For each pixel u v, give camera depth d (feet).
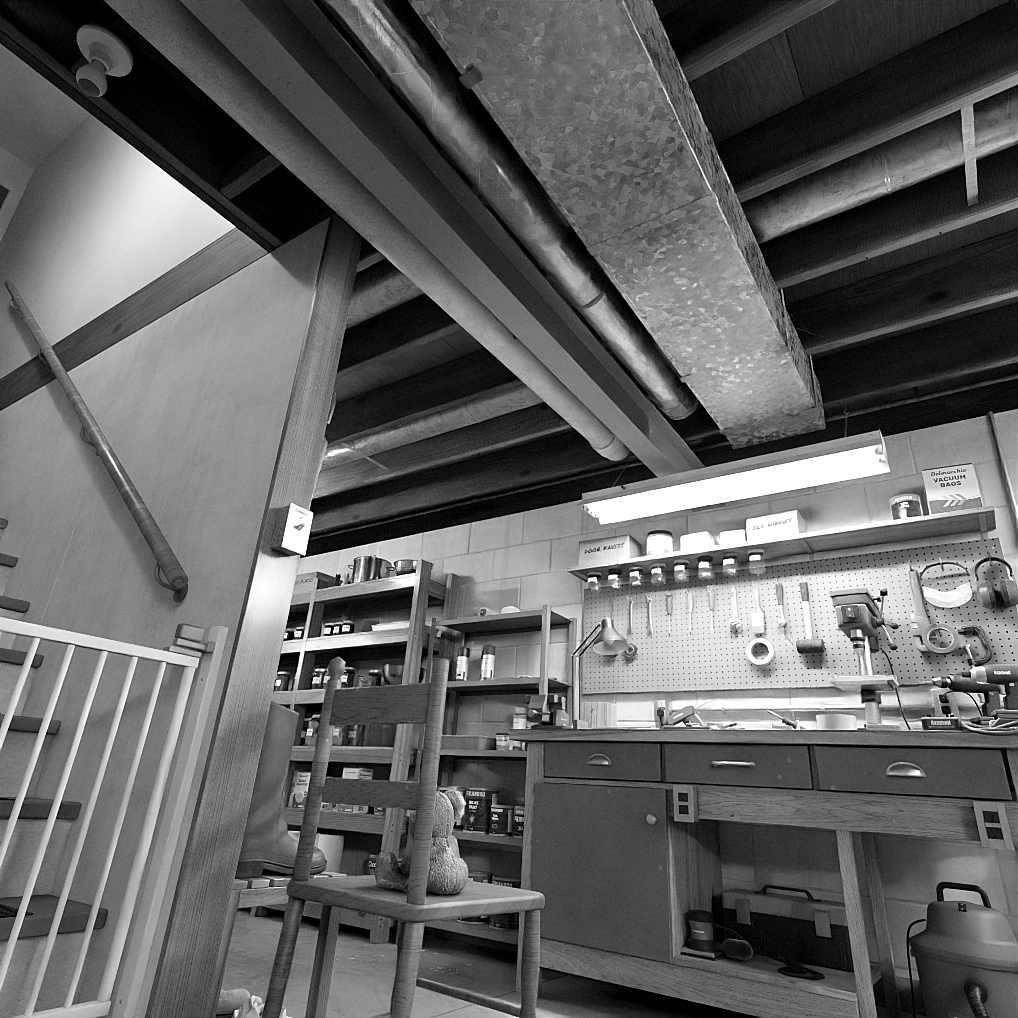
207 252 8.218
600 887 7.891
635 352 7.433
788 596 9.665
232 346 6.860
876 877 7.739
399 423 10.327
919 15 5.455
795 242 7.202
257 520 5.409
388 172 5.384
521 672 11.843
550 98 4.658
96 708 5.738
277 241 7.035
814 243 7.065
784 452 8.625
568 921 7.958
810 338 8.166
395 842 10.756
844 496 9.820
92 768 5.427
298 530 5.362
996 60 5.197
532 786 8.911
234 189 6.461
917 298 7.606
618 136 4.893
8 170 16.407
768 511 10.380
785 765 7.264
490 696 12.028
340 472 12.863
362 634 12.675
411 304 8.758
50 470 8.505
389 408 10.462
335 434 11.043
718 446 10.959
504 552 13.071
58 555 7.385
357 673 14.133
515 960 9.667
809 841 8.522
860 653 8.060
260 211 6.884
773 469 8.653
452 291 6.913
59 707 6.106
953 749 6.514
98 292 10.147
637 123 4.793
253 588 5.115
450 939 10.779
